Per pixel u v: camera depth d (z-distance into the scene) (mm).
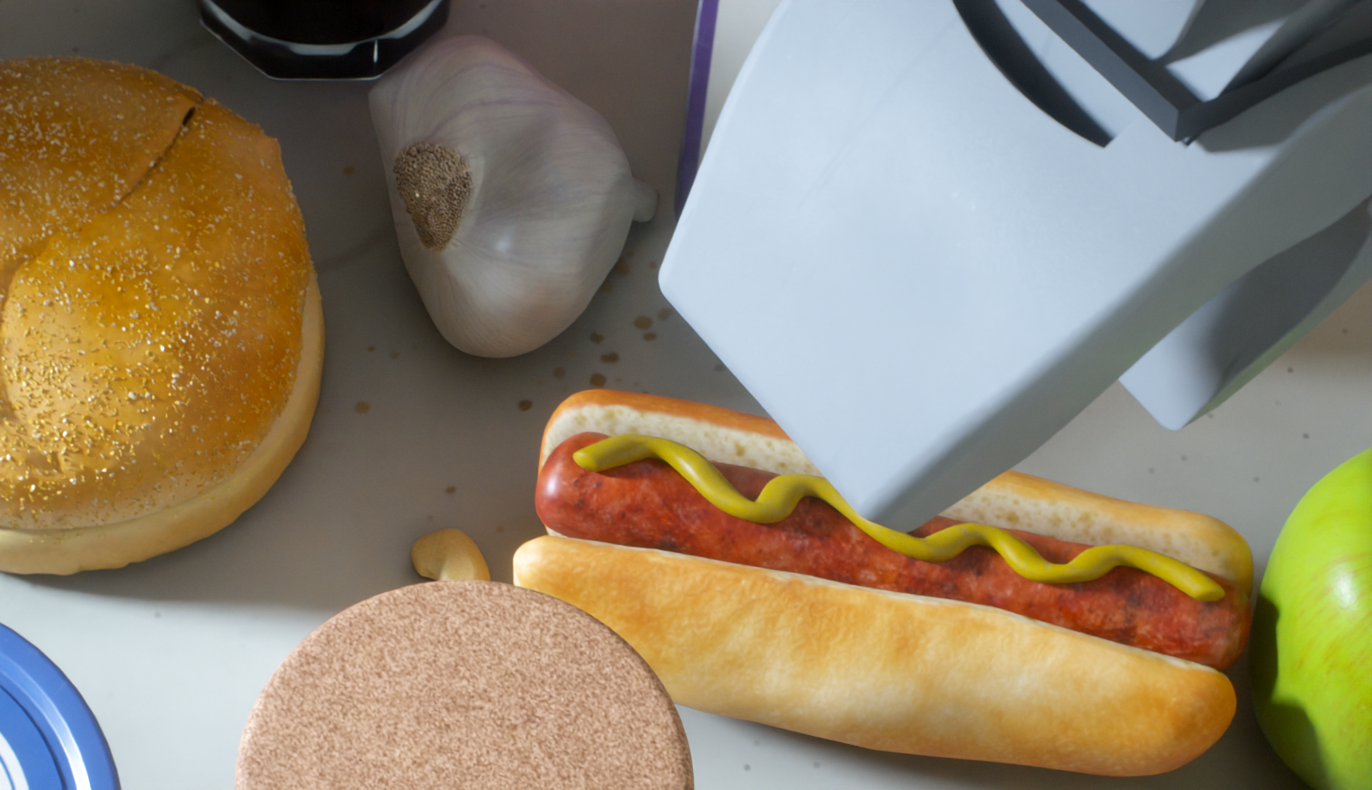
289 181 638
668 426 606
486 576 628
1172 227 456
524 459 651
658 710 488
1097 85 467
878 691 589
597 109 697
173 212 613
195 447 601
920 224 475
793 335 493
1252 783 627
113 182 615
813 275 488
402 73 641
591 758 483
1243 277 534
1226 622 594
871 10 479
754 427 608
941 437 479
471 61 631
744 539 595
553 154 624
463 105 631
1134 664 586
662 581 586
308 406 635
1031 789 623
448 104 632
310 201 679
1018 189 467
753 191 492
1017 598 596
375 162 685
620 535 598
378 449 649
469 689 487
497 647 491
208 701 618
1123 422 667
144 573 631
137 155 620
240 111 689
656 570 586
